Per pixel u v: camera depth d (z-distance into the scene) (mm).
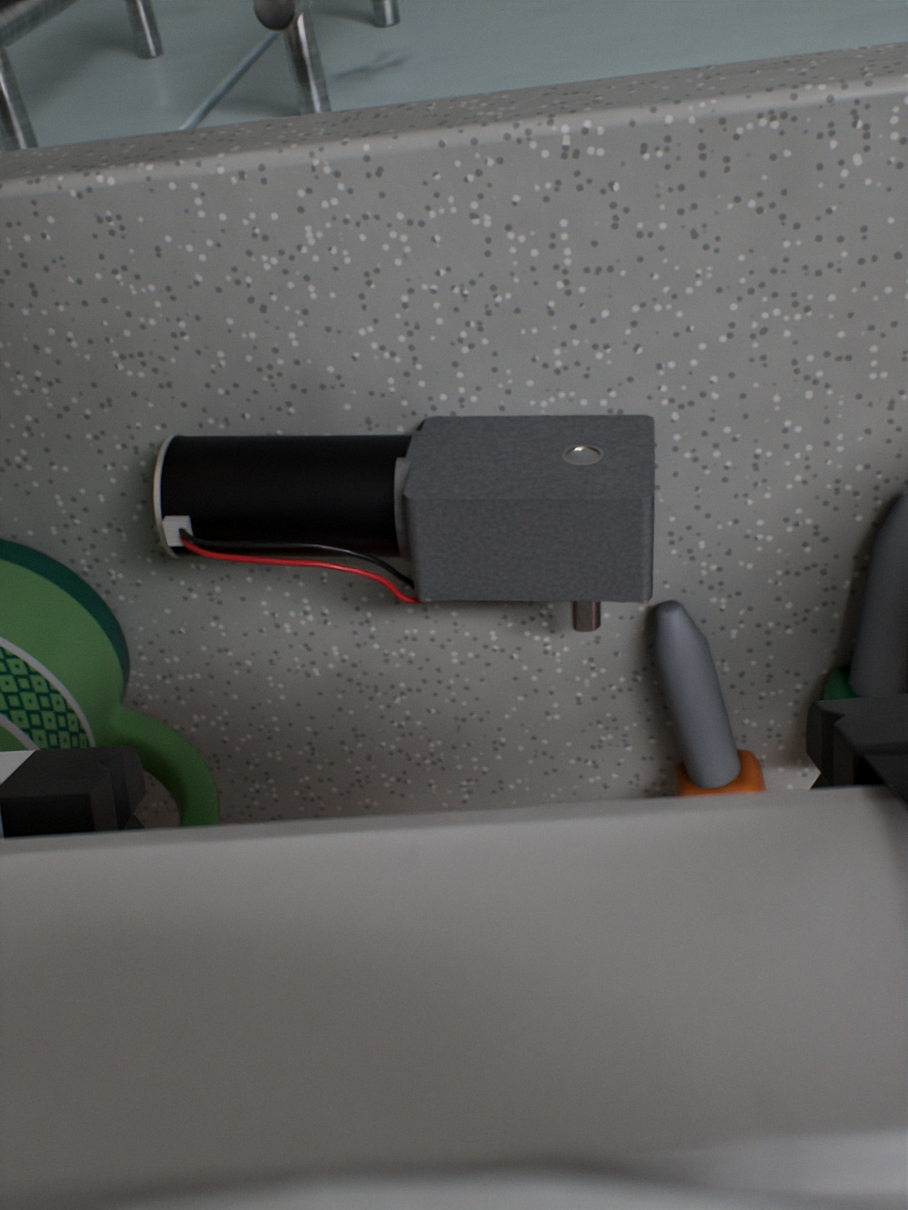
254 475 324
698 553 354
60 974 65
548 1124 51
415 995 61
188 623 389
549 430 327
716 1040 56
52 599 365
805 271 304
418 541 312
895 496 337
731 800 82
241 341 331
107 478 361
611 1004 59
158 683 404
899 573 332
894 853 72
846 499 339
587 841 76
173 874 76
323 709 403
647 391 327
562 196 300
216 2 582
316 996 61
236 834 82
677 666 358
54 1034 60
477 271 313
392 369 331
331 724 406
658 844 75
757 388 323
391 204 306
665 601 364
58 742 341
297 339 329
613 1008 58
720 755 373
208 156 307
